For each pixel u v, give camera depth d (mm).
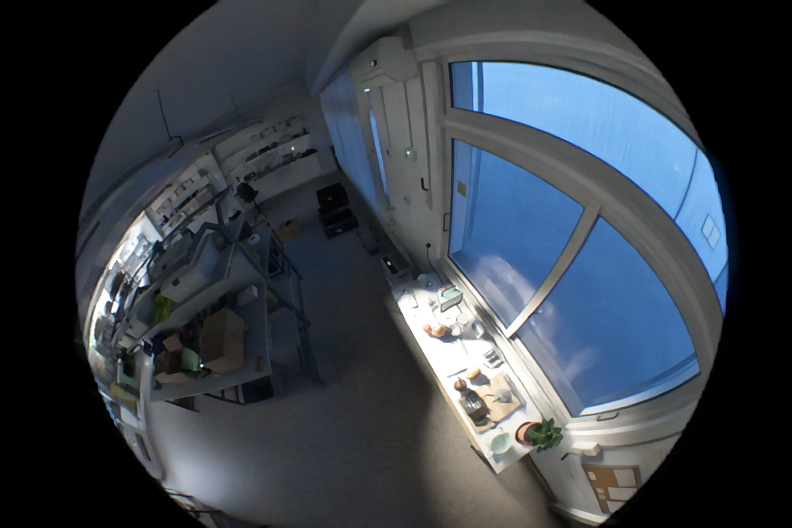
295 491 962
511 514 606
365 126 1495
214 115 2071
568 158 374
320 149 4818
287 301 1965
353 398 1758
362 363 2005
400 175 1562
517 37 209
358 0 196
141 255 2869
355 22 354
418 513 848
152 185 1140
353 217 3633
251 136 3330
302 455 1307
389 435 1484
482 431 832
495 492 887
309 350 1991
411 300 1447
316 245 3346
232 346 1019
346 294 2614
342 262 2999
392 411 1647
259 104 3047
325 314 2447
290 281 2304
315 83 1874
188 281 840
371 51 577
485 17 193
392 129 1273
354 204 4046
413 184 1410
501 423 838
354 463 1286
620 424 266
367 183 2339
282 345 1756
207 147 2829
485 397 954
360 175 2538
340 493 1026
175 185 2895
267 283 1645
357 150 2124
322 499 943
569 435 564
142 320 672
